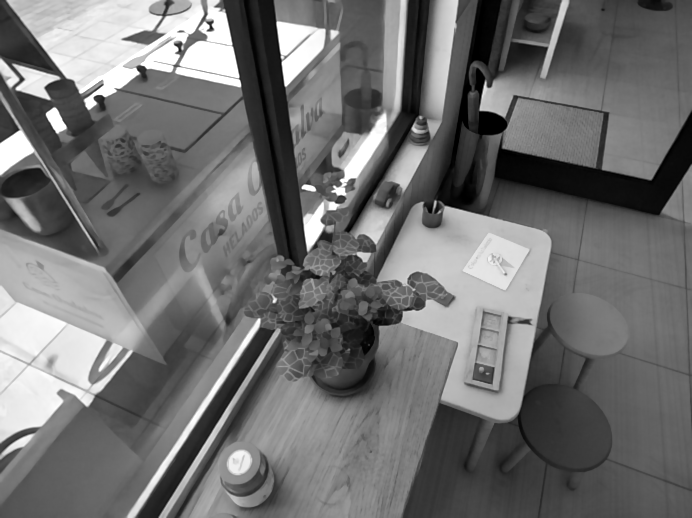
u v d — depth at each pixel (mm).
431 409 857
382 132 1718
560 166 2408
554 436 1380
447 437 1683
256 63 849
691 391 1773
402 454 806
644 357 1871
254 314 684
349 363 725
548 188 2525
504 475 1594
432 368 911
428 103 1968
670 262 2188
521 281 1500
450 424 1714
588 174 2378
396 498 761
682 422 1698
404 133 1892
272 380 902
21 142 1340
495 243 1608
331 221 765
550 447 1360
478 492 1562
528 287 1484
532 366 1857
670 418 1708
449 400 1246
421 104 1984
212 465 802
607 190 2398
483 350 1335
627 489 1556
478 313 1410
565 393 1466
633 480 1574
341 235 778
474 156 2154
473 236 1635
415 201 1950
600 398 1764
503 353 1333
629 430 1683
